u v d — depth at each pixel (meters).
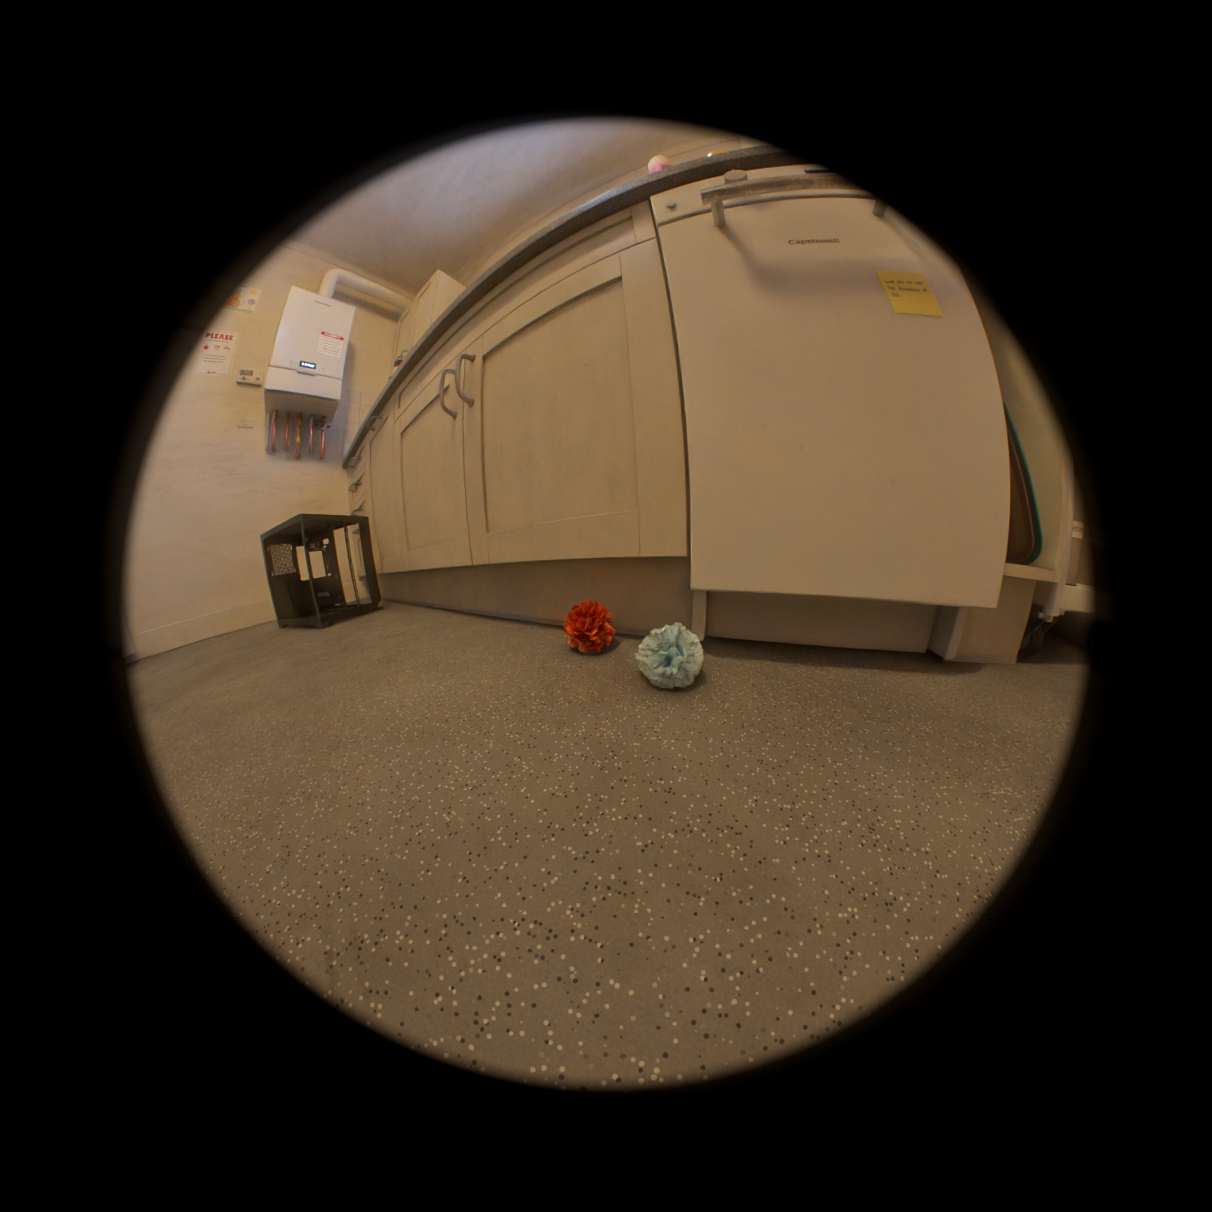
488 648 0.416
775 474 0.234
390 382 0.549
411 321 0.858
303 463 0.787
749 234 0.128
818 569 0.236
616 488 0.347
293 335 0.388
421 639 0.469
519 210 0.533
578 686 0.289
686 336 0.225
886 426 0.157
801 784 0.128
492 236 0.675
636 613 0.445
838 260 0.098
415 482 0.614
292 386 0.502
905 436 0.149
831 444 0.195
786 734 0.178
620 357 0.287
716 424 0.247
